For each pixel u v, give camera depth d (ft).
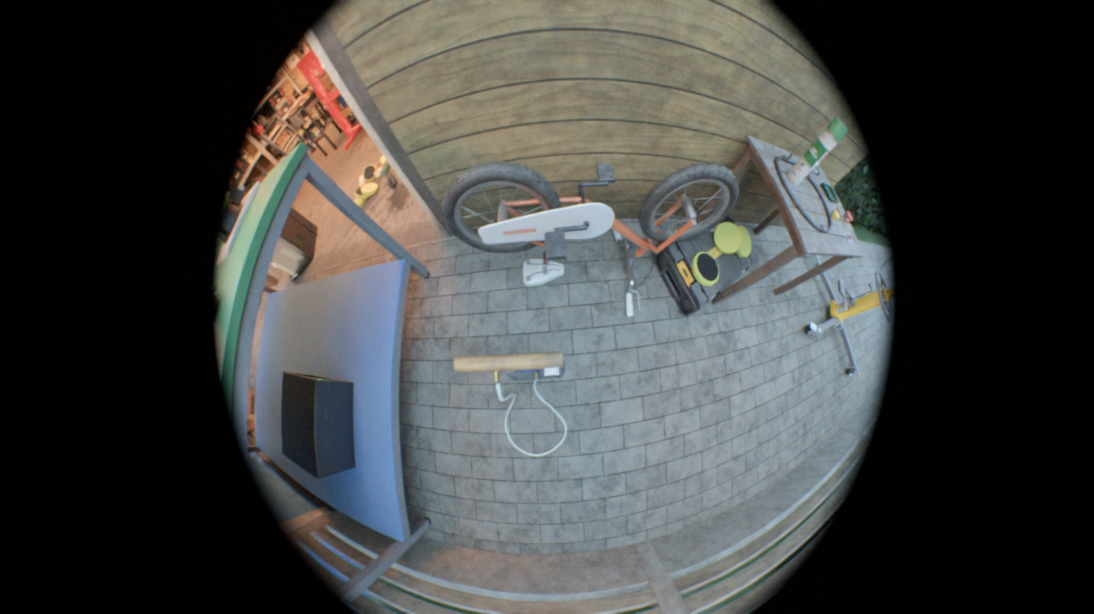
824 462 1.709
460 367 1.384
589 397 2.984
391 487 1.957
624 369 3.071
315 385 1.690
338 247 4.085
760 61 1.037
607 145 2.395
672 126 2.057
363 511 1.795
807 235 1.377
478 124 1.997
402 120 1.701
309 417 1.563
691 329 3.179
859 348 2.571
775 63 0.972
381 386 2.363
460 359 1.399
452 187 1.651
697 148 2.293
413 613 0.935
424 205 3.203
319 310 2.749
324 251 4.111
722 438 2.623
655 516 2.368
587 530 2.384
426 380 3.119
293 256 3.470
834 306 2.745
